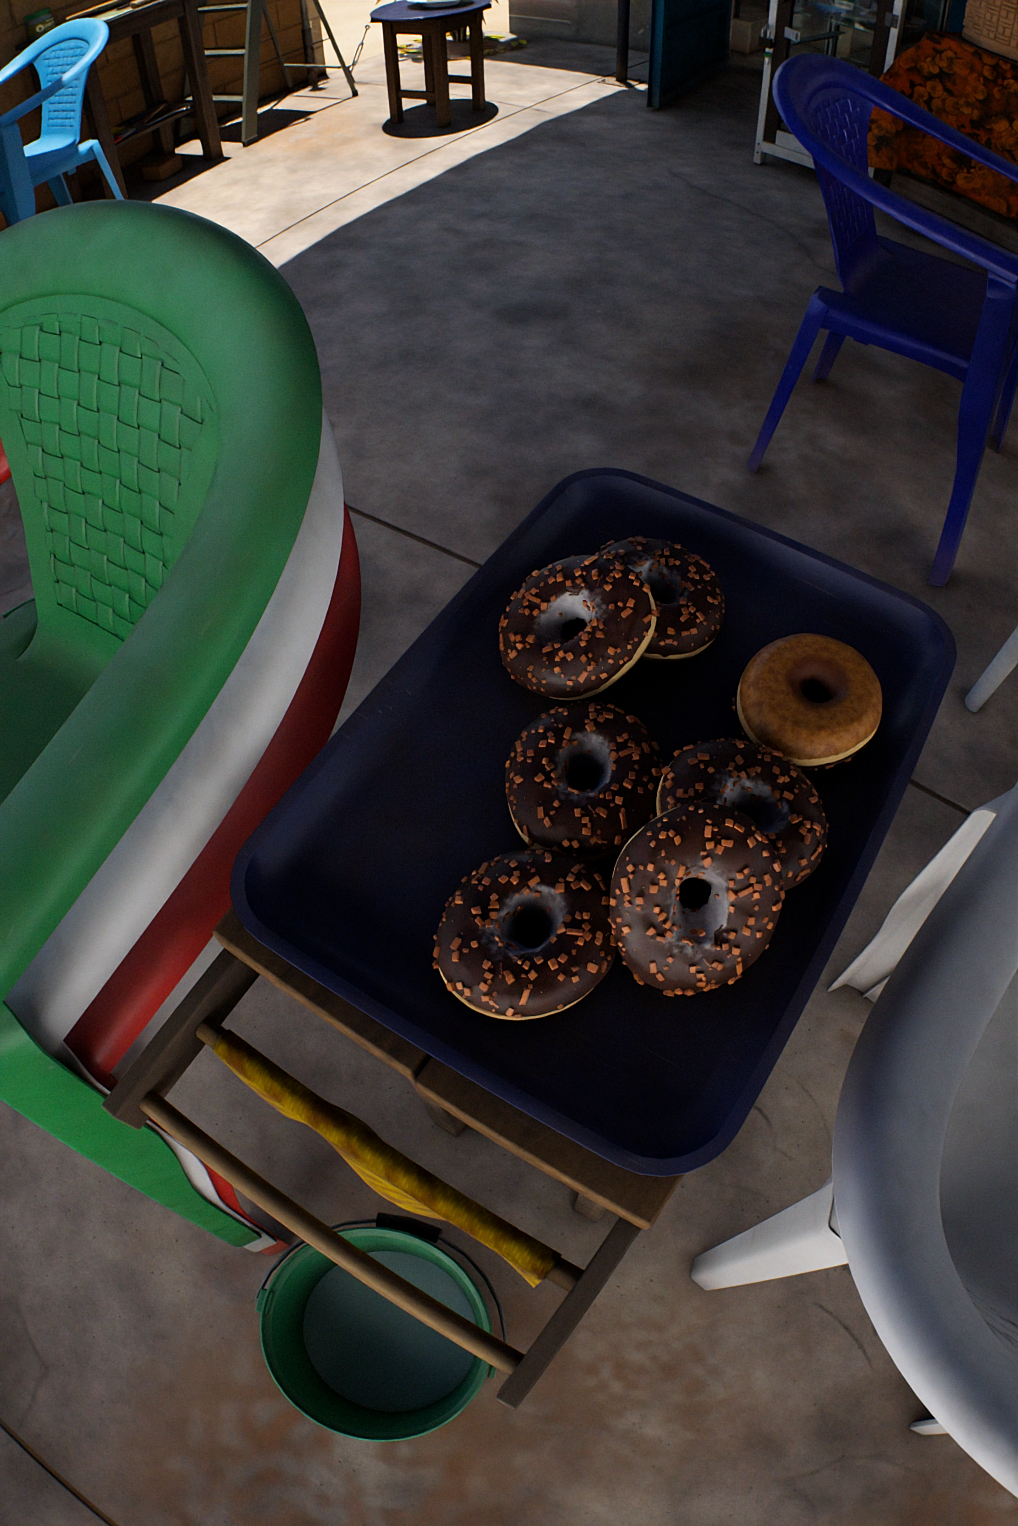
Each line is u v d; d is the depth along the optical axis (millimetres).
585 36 3559
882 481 1758
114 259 544
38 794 447
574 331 2031
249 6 2441
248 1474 887
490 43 3558
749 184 2551
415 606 1585
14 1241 1033
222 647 469
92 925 494
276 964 486
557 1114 421
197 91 2545
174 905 572
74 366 614
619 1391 957
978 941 545
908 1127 447
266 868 500
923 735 526
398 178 2574
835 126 1287
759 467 1770
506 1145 440
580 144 2720
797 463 1780
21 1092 468
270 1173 1106
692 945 445
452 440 1817
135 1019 557
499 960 447
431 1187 454
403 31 2541
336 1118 473
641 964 451
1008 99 1821
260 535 474
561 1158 432
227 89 3016
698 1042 458
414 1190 454
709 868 442
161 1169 649
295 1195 1092
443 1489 888
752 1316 1001
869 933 1267
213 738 526
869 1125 441
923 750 1424
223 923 498
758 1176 1098
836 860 504
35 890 428
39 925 432
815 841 482
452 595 1596
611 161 2629
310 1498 874
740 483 1744
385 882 507
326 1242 438
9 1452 864
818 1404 931
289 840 510
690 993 454
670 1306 1014
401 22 2475
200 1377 955
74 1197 1074
